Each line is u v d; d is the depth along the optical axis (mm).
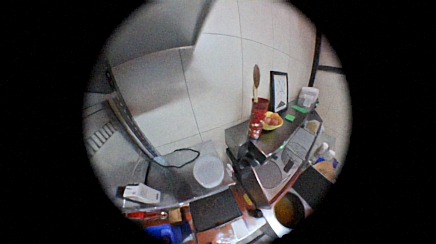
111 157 135
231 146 479
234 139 424
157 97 278
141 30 75
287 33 354
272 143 355
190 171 310
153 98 272
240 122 558
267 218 345
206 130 464
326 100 812
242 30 270
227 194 546
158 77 247
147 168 306
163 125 341
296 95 880
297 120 474
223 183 257
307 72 803
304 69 709
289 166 378
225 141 569
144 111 275
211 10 64
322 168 425
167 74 258
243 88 435
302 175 430
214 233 319
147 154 364
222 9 192
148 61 204
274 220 313
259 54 368
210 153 393
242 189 645
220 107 431
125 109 219
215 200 508
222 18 216
